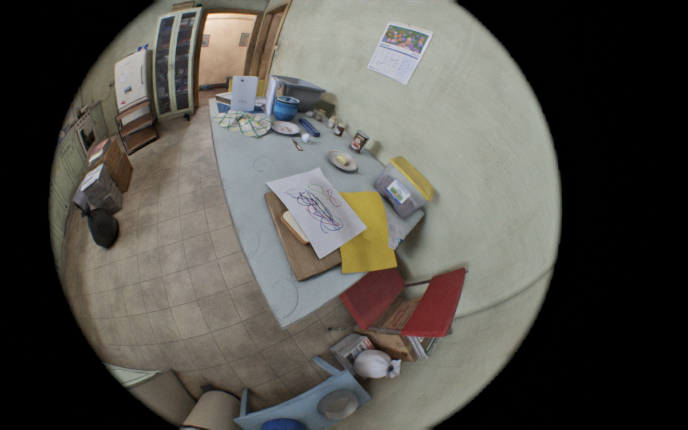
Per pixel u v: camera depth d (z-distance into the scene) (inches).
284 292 11.24
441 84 14.28
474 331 10.16
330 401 10.24
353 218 18.21
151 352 12.12
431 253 26.23
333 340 30.81
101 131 29.32
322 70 35.90
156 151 49.98
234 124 23.83
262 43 63.24
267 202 15.52
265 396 16.39
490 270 13.20
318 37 30.02
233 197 15.22
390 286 25.85
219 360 20.16
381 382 15.73
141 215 32.93
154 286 24.36
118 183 28.83
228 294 31.70
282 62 50.00
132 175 38.41
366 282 25.30
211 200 45.89
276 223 14.25
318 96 33.77
